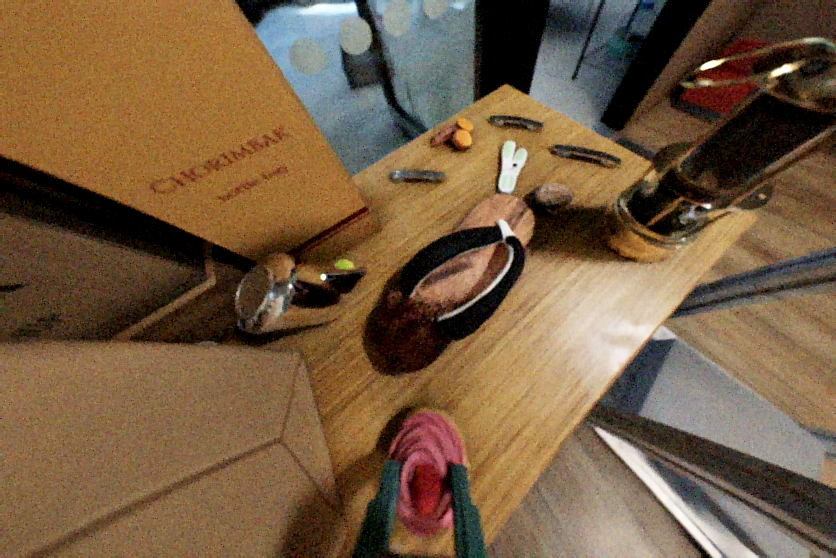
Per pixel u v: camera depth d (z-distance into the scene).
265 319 0.221
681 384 0.675
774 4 1.436
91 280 0.204
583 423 0.833
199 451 0.148
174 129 0.158
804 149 1.292
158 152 0.161
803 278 0.443
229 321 0.287
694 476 0.391
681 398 0.661
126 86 0.136
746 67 1.519
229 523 0.144
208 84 0.152
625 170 0.369
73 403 0.119
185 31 0.134
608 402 0.743
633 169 0.368
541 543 0.723
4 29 0.111
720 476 0.334
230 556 0.139
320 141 0.217
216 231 0.219
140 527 0.118
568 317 0.274
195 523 0.133
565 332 0.267
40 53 0.118
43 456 0.107
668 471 0.666
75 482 0.110
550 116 0.451
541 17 0.490
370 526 0.140
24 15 0.111
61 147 0.139
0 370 0.109
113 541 0.111
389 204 0.387
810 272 0.431
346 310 0.307
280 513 0.171
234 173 0.195
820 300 0.952
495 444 0.227
